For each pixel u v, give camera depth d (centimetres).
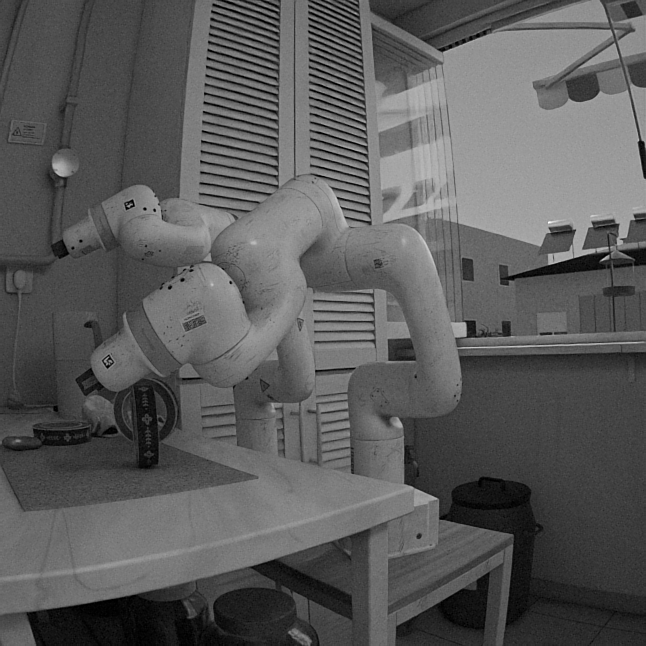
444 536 78.5
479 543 73.9
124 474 57.5
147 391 60.8
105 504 45.9
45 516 40.2
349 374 144.1
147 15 141.6
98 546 34.9
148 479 55.8
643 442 150.1
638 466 150.8
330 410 139.4
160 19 131.7
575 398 170.8
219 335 49.3
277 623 50.1
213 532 40.2
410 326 64.8
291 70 134.9
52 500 44.5
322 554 73.7
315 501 49.4
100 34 136.7
